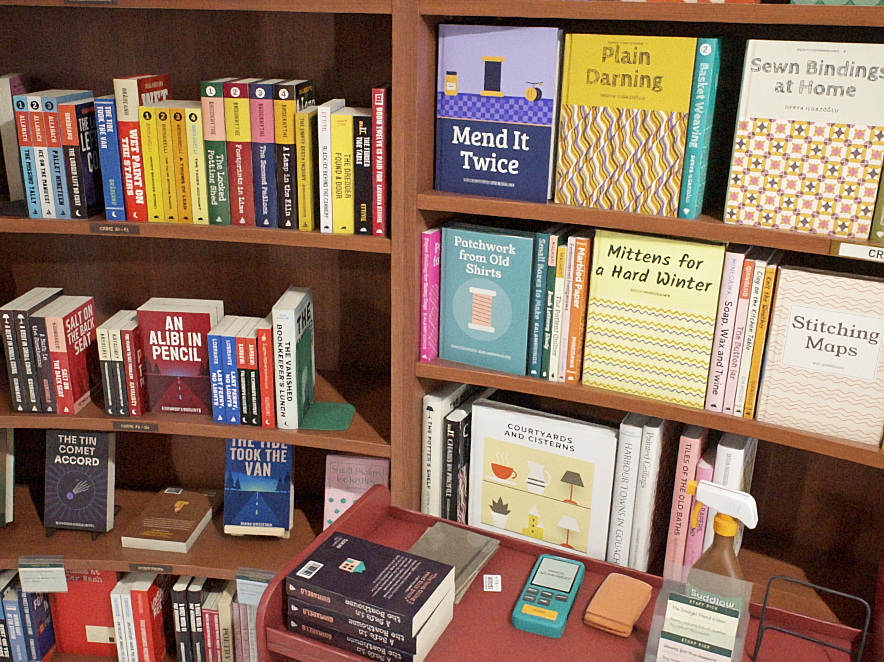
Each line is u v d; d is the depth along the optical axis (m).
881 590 1.418
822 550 1.645
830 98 1.168
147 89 1.521
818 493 1.621
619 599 1.291
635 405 1.411
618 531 1.511
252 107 1.463
